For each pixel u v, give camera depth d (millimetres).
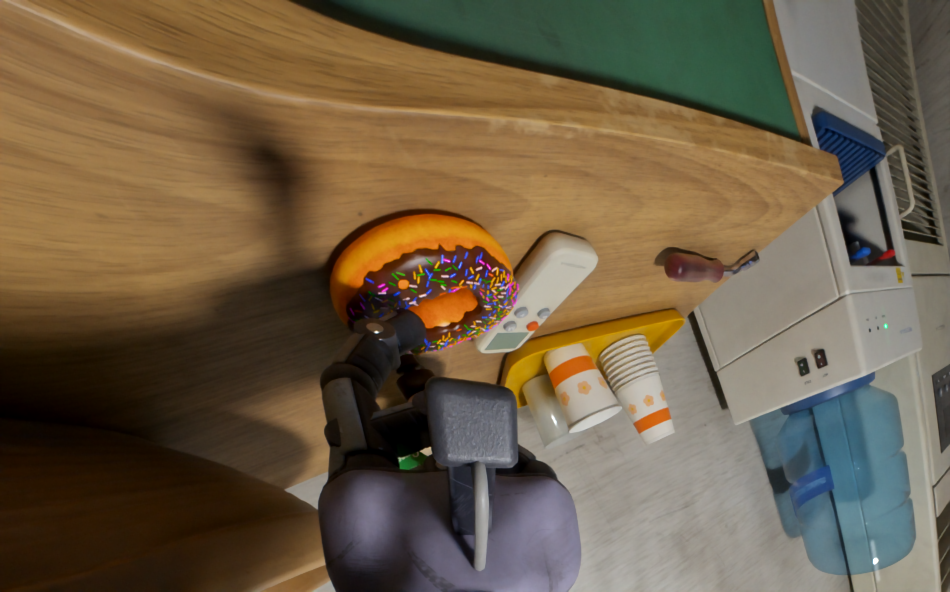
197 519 140
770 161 208
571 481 582
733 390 685
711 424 755
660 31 161
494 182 143
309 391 222
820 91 376
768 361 596
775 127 226
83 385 124
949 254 838
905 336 574
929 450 804
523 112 119
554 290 235
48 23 64
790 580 999
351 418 108
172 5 71
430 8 105
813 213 416
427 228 135
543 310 253
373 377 124
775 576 953
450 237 142
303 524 182
